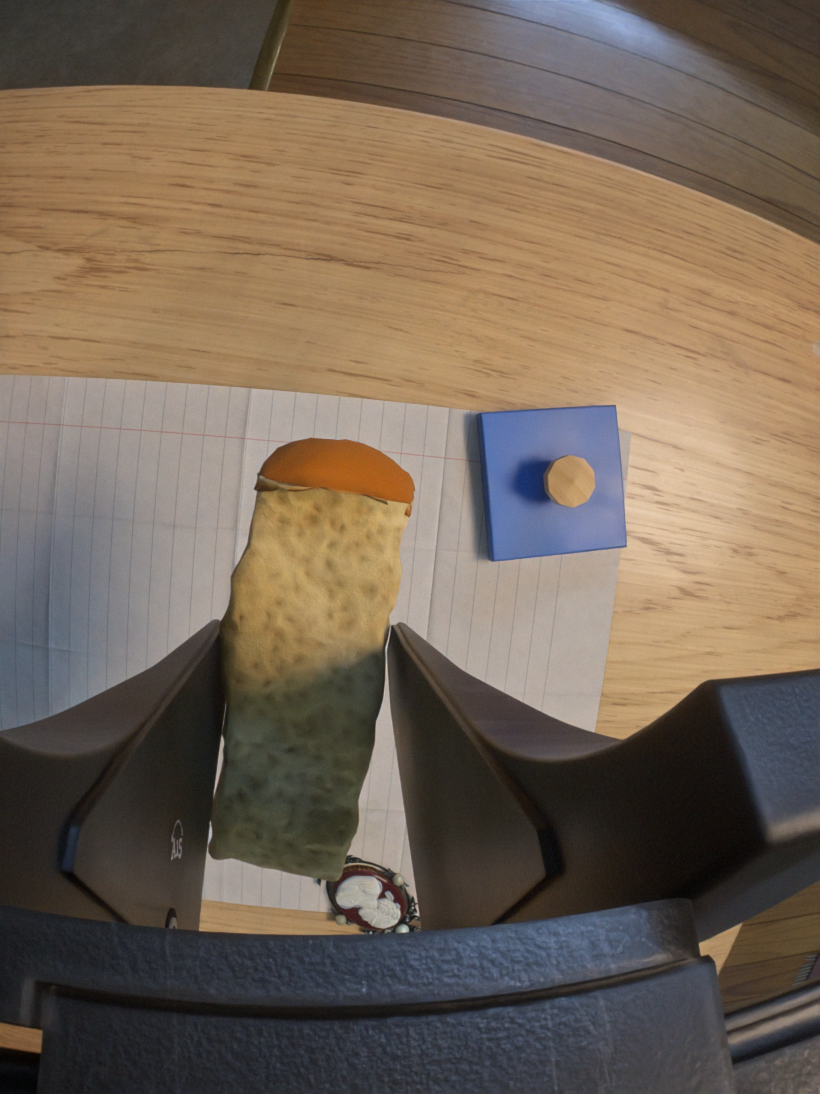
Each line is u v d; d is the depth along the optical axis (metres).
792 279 0.267
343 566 0.122
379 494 0.120
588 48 0.994
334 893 0.263
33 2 0.912
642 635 0.271
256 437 0.255
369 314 0.255
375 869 0.268
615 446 0.255
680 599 0.272
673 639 0.273
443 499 0.261
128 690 0.091
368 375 0.257
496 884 0.069
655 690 0.273
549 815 0.058
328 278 0.253
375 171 0.252
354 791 0.131
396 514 0.121
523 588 0.266
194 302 0.250
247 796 0.130
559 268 0.259
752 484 0.271
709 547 0.271
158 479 0.253
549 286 0.260
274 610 0.123
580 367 0.262
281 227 0.251
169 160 0.245
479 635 0.266
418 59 0.977
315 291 0.253
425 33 0.974
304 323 0.254
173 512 0.254
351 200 0.252
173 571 0.256
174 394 0.251
